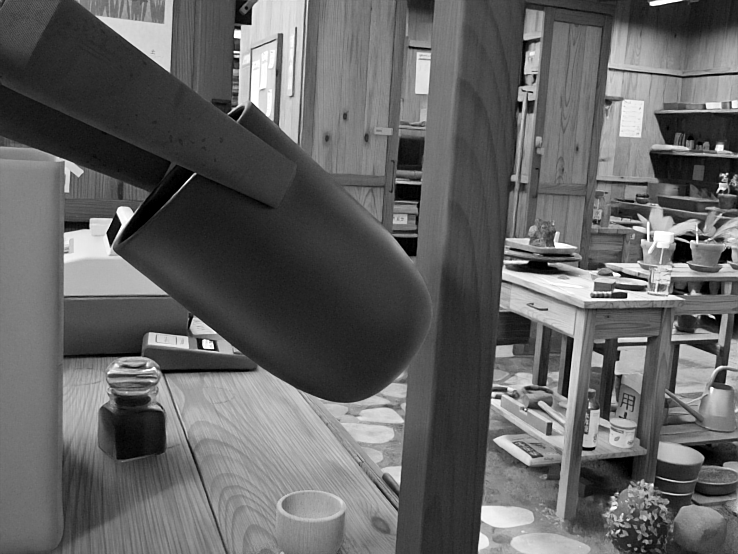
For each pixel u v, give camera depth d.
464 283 0.578
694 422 3.253
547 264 3.076
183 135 0.263
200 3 1.552
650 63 6.576
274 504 0.771
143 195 1.620
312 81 3.968
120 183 1.600
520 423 2.879
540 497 2.773
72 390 1.059
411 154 5.967
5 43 0.224
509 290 2.953
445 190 0.567
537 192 4.515
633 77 6.540
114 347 1.219
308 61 3.945
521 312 2.865
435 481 0.596
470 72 0.554
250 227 0.290
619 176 6.609
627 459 3.154
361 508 0.774
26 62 0.227
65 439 0.895
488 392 0.600
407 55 5.803
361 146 4.119
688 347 5.146
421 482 0.601
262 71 4.674
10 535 0.642
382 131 4.120
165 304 1.236
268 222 0.292
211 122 0.270
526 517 2.620
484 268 0.582
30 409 0.633
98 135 0.343
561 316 2.631
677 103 6.465
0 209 0.604
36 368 0.629
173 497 0.772
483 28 0.552
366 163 4.143
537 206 4.540
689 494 2.741
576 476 2.605
